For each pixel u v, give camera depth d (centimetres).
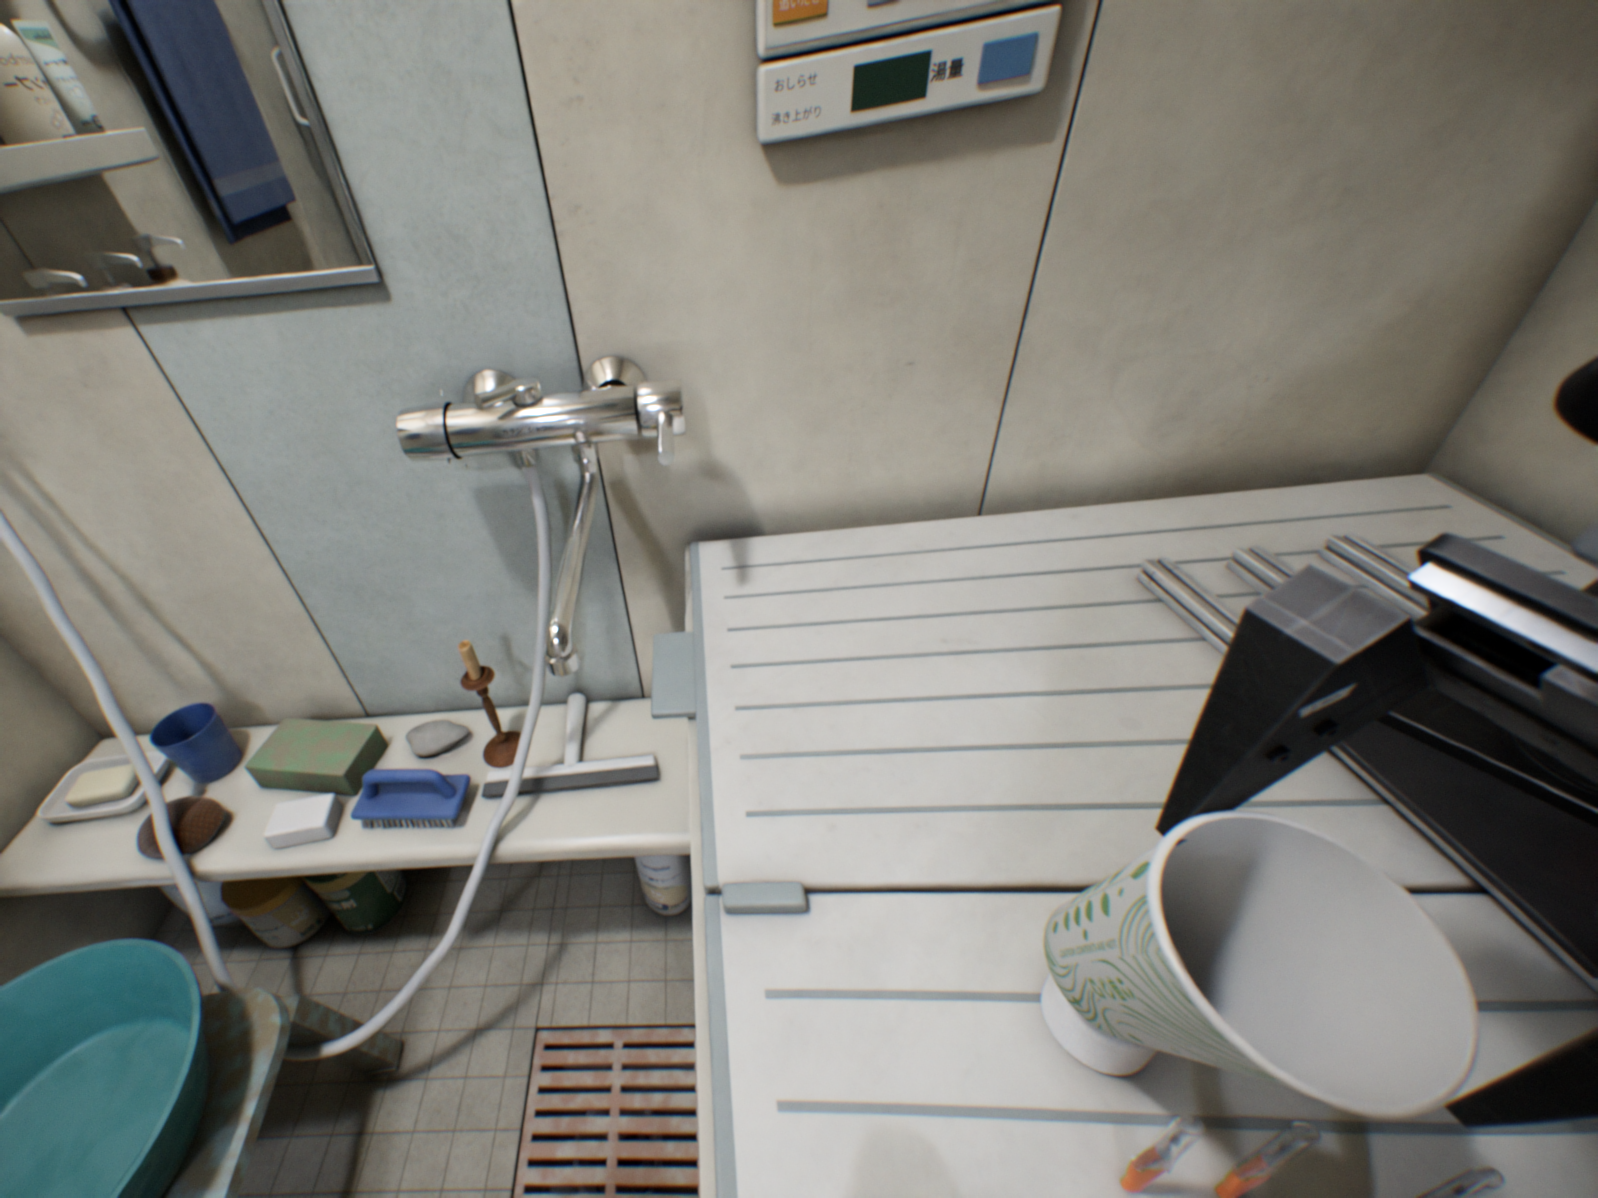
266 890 97.1
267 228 58.4
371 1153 82.5
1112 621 57.0
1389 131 53.0
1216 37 49.9
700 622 63.4
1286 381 64.2
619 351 63.8
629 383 63.9
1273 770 23.4
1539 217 56.2
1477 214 56.1
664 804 78.7
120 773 90.2
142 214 58.4
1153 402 65.6
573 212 57.1
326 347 64.8
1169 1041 24.7
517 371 65.4
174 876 79.2
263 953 103.2
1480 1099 18.4
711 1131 35.1
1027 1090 33.8
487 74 52.0
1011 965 38.0
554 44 50.8
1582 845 37.3
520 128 53.9
